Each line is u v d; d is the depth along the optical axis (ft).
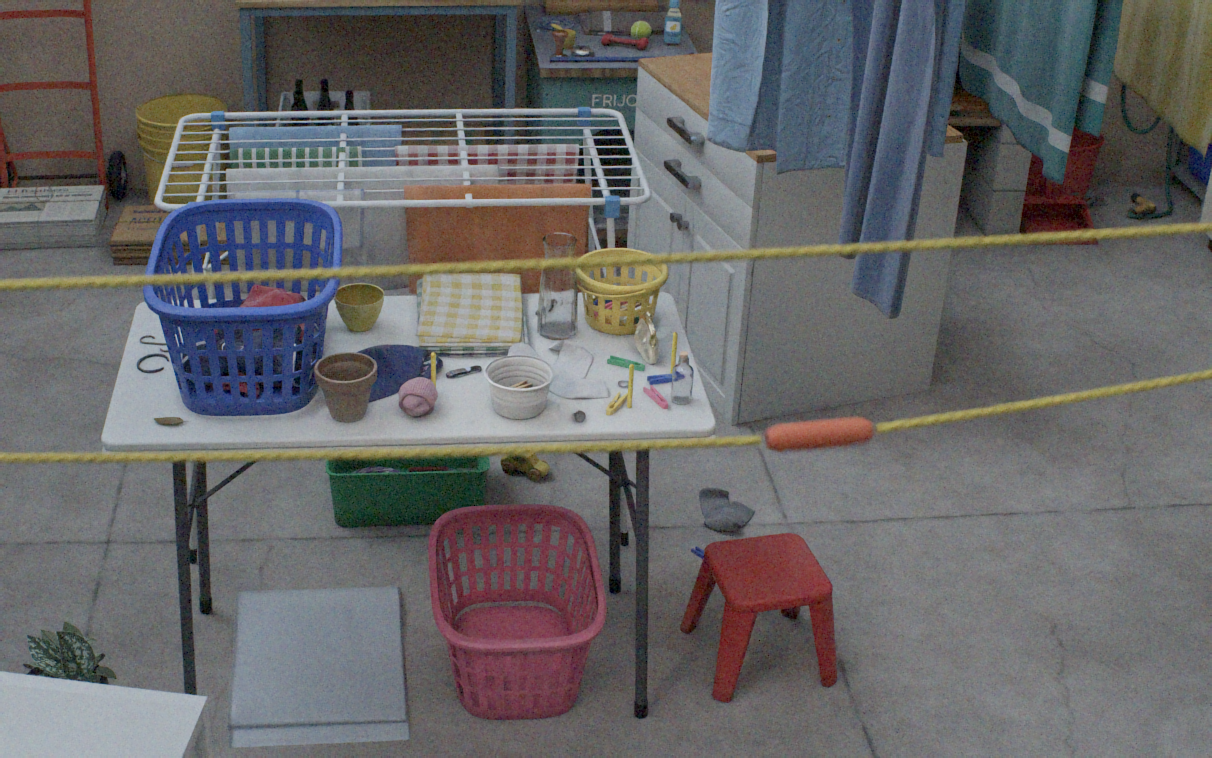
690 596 12.338
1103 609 12.346
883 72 10.659
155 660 11.387
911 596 12.429
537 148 12.069
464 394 10.048
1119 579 12.696
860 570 12.705
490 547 11.992
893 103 10.201
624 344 10.690
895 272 10.503
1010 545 13.066
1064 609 12.335
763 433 14.444
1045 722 11.181
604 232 17.533
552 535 12.964
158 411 9.719
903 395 15.131
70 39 17.661
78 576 12.189
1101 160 19.879
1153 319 16.739
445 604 11.529
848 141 11.462
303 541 12.741
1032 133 10.845
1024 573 12.734
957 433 14.571
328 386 9.505
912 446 14.348
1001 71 11.305
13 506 12.948
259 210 10.583
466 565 12.566
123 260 16.839
